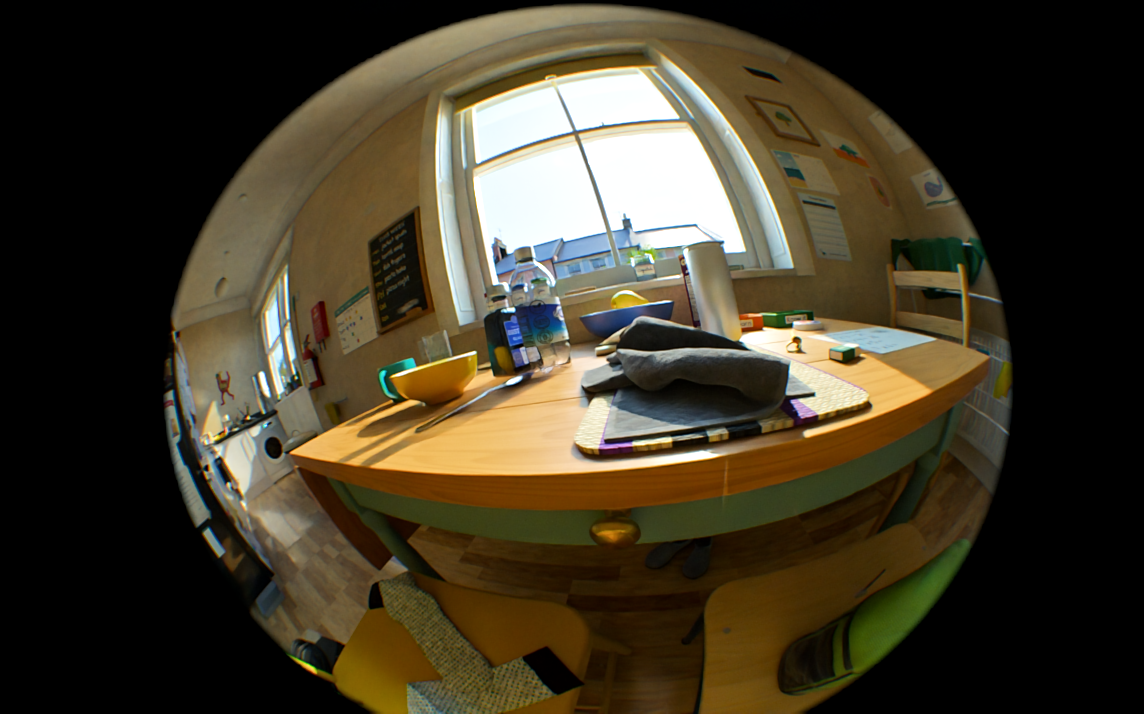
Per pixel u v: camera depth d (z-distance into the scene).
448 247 0.824
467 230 0.892
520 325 0.379
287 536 0.645
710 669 0.107
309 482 0.255
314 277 0.963
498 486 0.128
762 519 0.162
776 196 0.546
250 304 1.309
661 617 0.460
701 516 0.167
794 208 0.539
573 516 0.185
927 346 0.121
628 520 0.149
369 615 0.174
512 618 0.233
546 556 0.790
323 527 0.864
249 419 1.279
